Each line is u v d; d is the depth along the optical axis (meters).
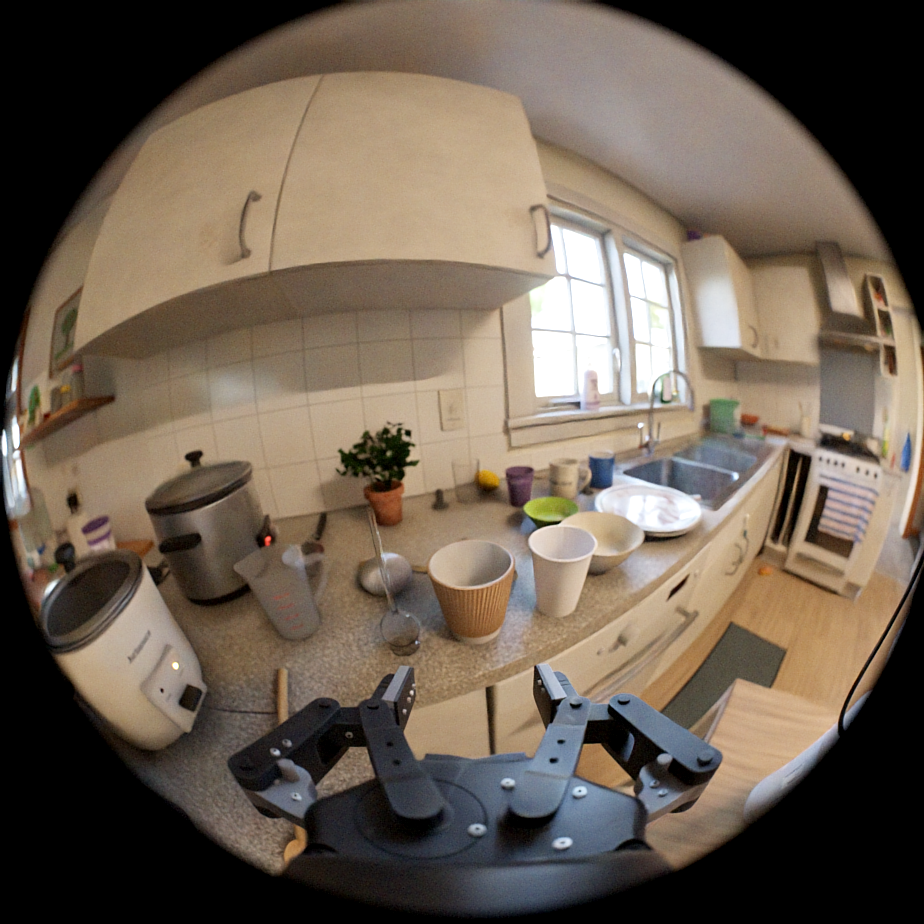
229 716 0.143
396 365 0.752
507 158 0.423
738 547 0.685
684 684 0.722
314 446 0.706
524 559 0.493
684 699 0.647
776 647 0.600
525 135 0.418
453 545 0.363
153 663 0.097
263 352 0.602
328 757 0.054
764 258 1.082
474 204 0.430
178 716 0.081
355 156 0.318
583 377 1.011
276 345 0.613
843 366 0.690
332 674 0.252
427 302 0.690
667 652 0.642
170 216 0.189
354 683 0.244
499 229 0.460
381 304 0.655
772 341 1.158
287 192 0.295
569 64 0.243
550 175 0.796
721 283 1.020
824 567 0.686
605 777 0.447
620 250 0.993
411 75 0.258
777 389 1.364
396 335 0.734
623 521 0.475
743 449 0.950
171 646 0.133
